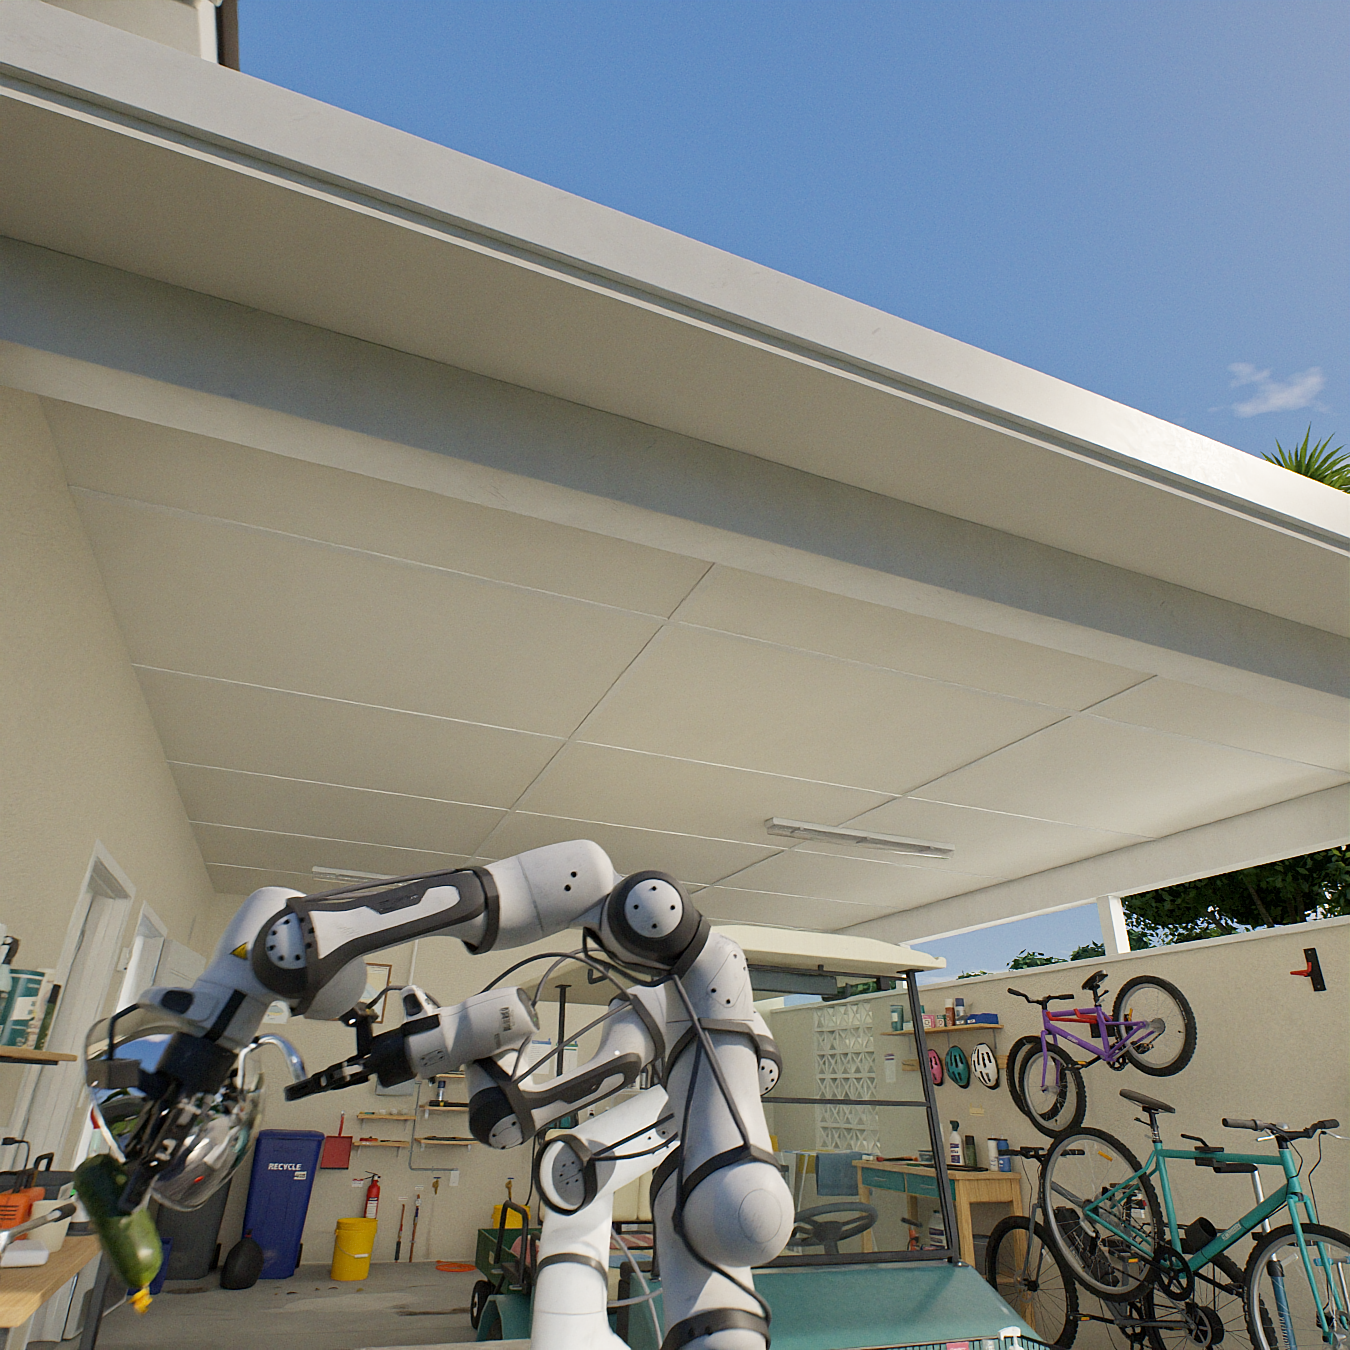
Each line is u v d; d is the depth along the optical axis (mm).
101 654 2991
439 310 1813
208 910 7313
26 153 1516
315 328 1854
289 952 926
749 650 3147
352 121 1669
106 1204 865
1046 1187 4212
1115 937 5311
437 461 1866
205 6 1728
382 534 2557
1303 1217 4002
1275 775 4142
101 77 1488
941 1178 2815
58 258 1693
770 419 2077
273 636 3160
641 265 1813
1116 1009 4812
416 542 2590
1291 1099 4161
